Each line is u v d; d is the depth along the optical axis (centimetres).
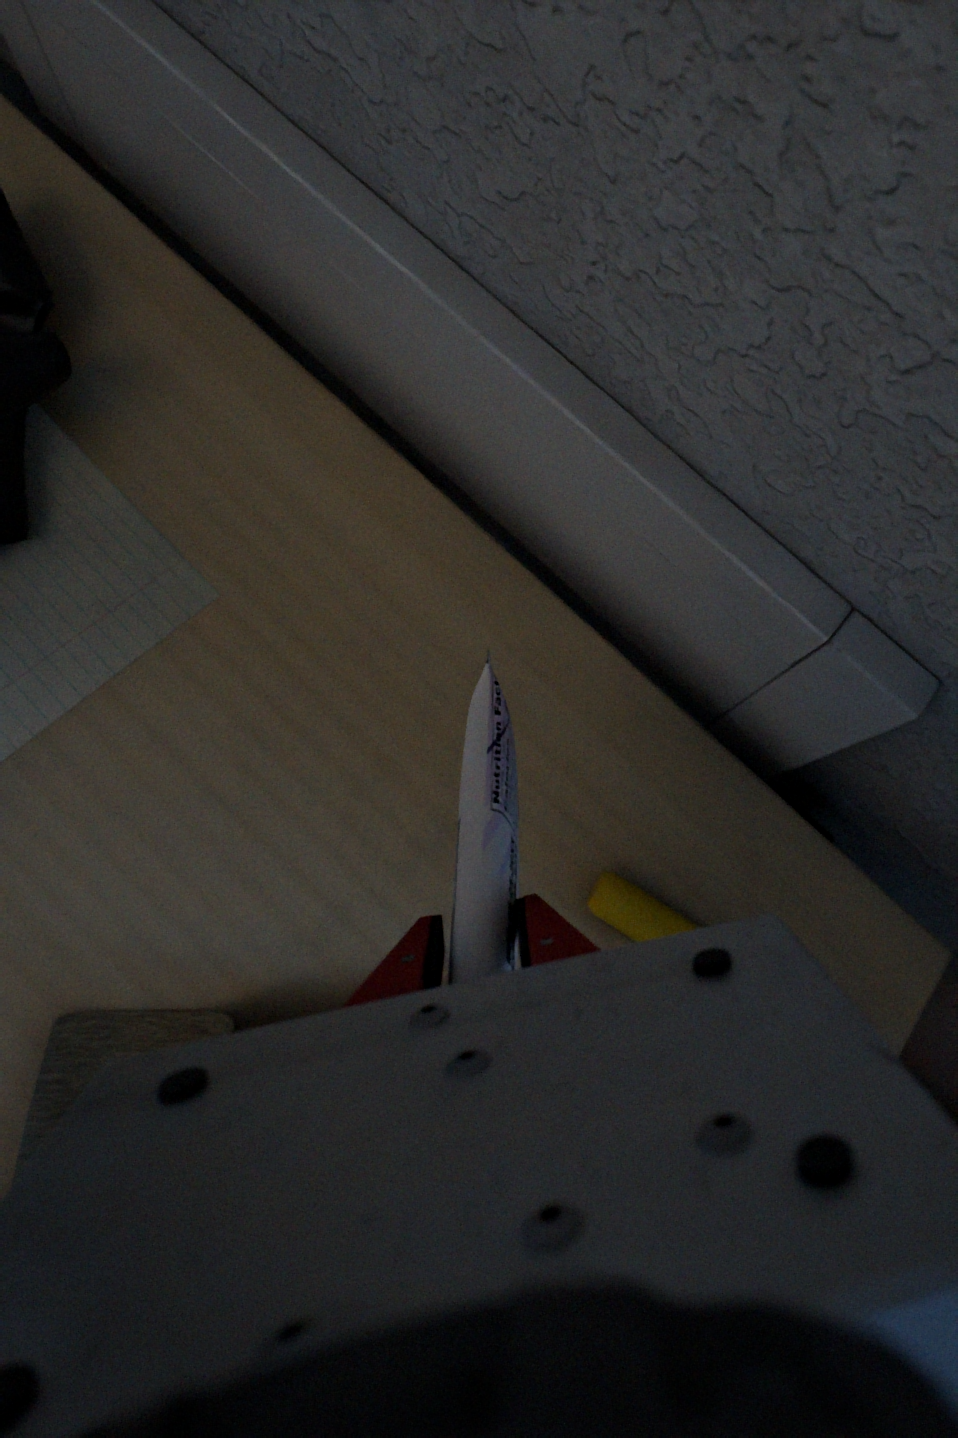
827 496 29.9
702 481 33.9
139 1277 9.4
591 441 33.9
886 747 39.4
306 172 35.3
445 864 37.1
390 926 35.8
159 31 36.4
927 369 23.4
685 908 38.7
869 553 30.6
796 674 35.8
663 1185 9.8
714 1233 9.0
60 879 33.8
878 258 22.1
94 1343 8.6
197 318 44.4
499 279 34.2
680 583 37.3
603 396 34.4
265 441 42.7
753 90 21.2
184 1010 33.1
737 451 31.6
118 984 32.9
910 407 24.8
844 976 39.1
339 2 29.1
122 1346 8.5
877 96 19.3
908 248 21.3
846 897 40.5
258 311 48.8
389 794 37.7
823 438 28.1
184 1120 12.2
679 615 39.5
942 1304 8.2
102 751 35.8
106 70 40.2
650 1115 11.0
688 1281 8.5
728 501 33.8
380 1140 11.2
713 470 33.4
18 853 33.8
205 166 40.2
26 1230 10.4
